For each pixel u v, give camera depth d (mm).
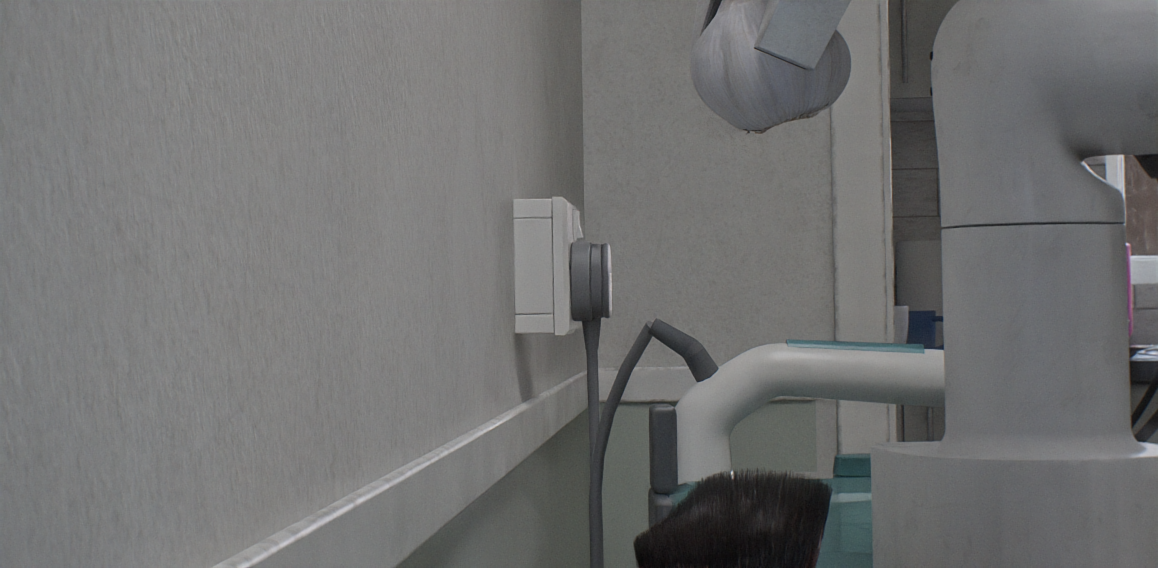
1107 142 984
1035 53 975
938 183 4790
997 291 978
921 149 4795
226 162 583
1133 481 952
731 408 1250
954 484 965
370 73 835
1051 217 972
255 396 614
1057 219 972
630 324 2241
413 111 955
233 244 589
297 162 683
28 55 414
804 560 652
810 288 2229
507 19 1416
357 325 793
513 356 1414
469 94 1181
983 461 956
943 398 1252
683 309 2238
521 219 1428
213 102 569
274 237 645
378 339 842
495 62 1330
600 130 2251
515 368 1426
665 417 1245
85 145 451
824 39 720
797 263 2231
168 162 520
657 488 1244
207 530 553
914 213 4792
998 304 977
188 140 540
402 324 909
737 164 2239
